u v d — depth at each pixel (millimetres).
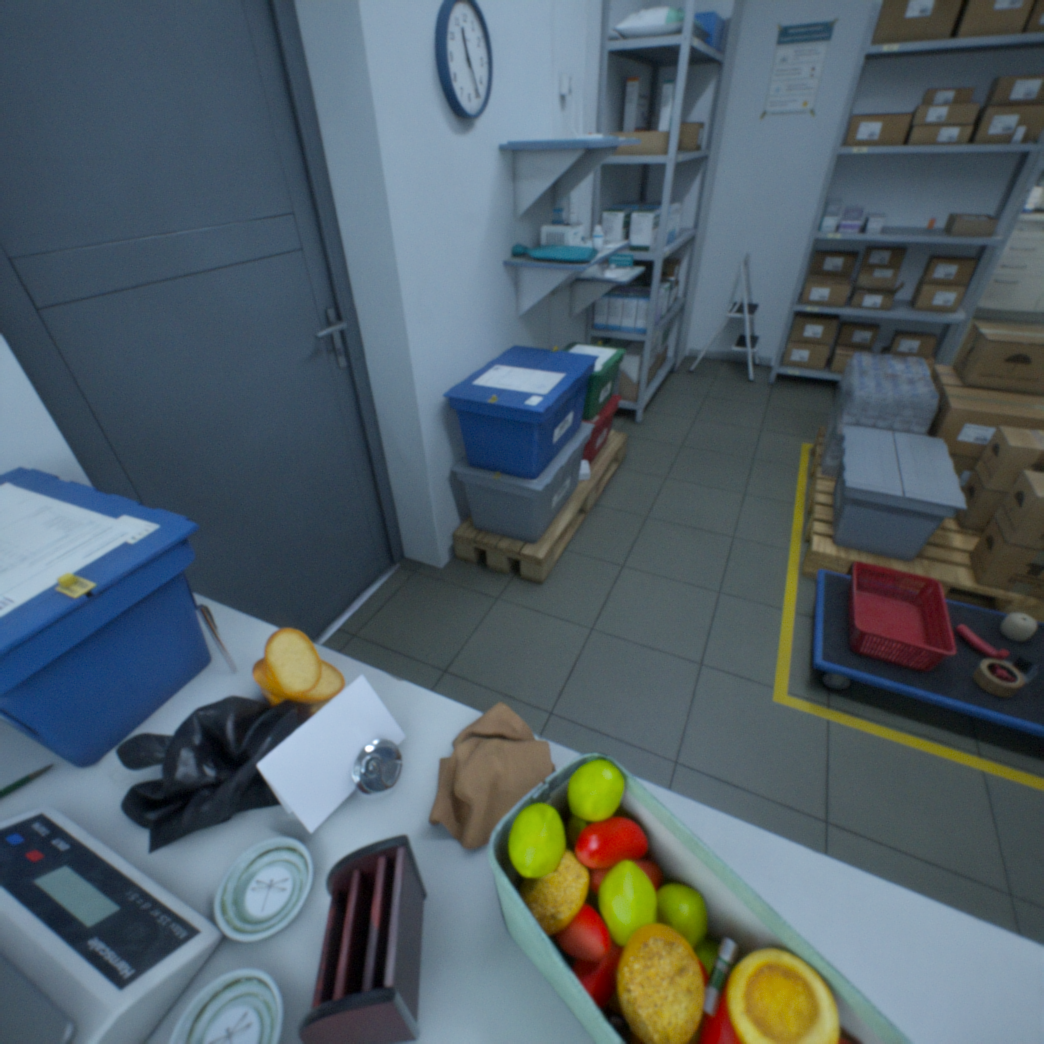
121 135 1056
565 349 2621
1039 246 4588
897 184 3281
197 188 1209
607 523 2525
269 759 585
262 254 1393
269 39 1272
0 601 583
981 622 1774
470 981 506
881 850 1359
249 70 1249
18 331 987
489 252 2011
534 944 463
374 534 2138
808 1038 372
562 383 1947
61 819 612
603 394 2562
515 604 2102
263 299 1430
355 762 630
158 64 1083
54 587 601
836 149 3018
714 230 3827
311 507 1784
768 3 3093
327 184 1503
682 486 2774
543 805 492
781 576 2199
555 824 475
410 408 1859
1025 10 2509
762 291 3908
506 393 1883
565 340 2948
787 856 586
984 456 2148
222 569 1524
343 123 1404
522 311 2315
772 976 407
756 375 4002
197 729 651
